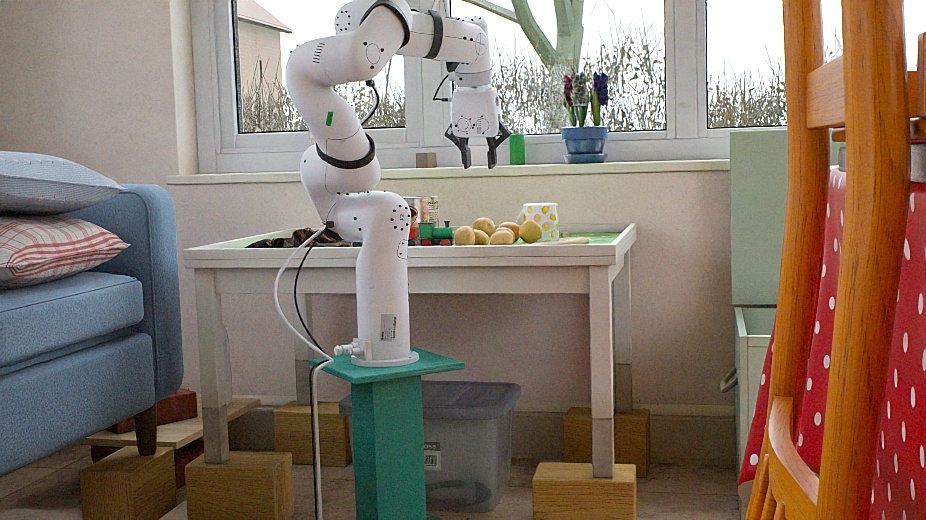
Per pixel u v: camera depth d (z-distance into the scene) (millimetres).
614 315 2592
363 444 1976
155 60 2890
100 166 2958
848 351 624
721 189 2590
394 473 1955
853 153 619
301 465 2744
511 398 2386
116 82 2923
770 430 850
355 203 1943
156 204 2281
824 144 936
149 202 2271
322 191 1943
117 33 2908
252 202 2867
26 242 1880
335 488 2543
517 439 2748
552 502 2105
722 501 2364
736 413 2439
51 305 1915
